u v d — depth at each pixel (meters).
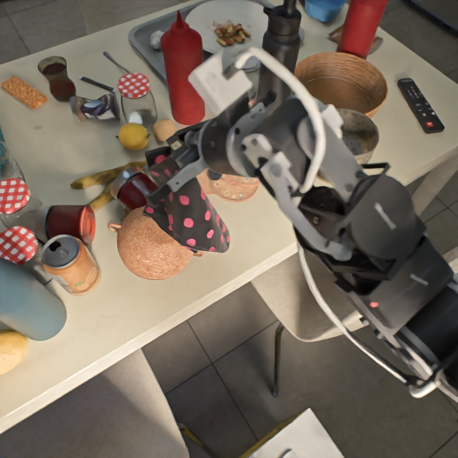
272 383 1.283
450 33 2.291
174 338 1.354
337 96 0.914
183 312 0.659
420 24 2.334
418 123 0.878
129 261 0.597
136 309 0.647
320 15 1.045
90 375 0.644
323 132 0.252
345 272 0.361
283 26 0.678
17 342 0.572
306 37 1.036
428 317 0.332
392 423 1.227
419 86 0.942
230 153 0.317
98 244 0.709
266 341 1.354
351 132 0.784
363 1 0.816
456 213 1.639
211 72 0.291
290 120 0.273
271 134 0.268
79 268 0.580
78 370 0.596
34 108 0.880
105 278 0.675
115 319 0.638
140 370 0.881
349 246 0.286
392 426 1.223
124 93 0.772
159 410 0.847
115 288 0.665
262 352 1.334
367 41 0.893
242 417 1.230
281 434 0.791
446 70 2.117
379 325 0.329
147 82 0.788
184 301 0.655
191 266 0.689
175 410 1.238
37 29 2.256
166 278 0.641
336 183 0.270
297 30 0.695
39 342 0.617
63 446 0.820
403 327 0.338
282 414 1.236
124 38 1.023
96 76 0.945
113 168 0.780
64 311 0.625
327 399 1.261
